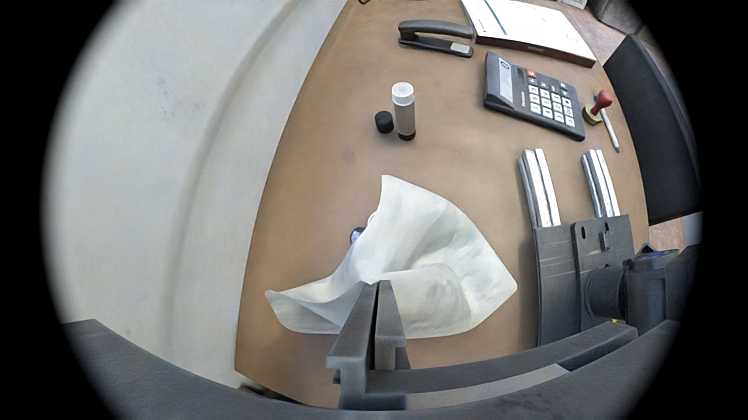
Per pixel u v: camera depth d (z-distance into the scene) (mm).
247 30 237
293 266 312
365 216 312
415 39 376
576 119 273
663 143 180
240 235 319
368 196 319
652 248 115
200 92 203
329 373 264
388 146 333
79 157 85
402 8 434
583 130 266
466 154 309
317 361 271
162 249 185
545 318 203
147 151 155
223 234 284
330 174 338
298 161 355
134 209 149
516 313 243
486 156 303
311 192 336
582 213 253
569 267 211
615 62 262
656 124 190
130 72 111
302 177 346
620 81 263
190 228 225
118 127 117
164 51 137
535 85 299
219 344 267
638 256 126
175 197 200
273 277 313
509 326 241
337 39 430
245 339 296
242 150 300
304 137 365
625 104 263
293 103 402
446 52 366
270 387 269
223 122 253
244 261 331
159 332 169
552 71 320
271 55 305
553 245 223
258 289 313
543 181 252
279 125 376
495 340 240
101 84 88
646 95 201
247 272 323
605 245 189
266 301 306
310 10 362
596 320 175
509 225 274
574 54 297
